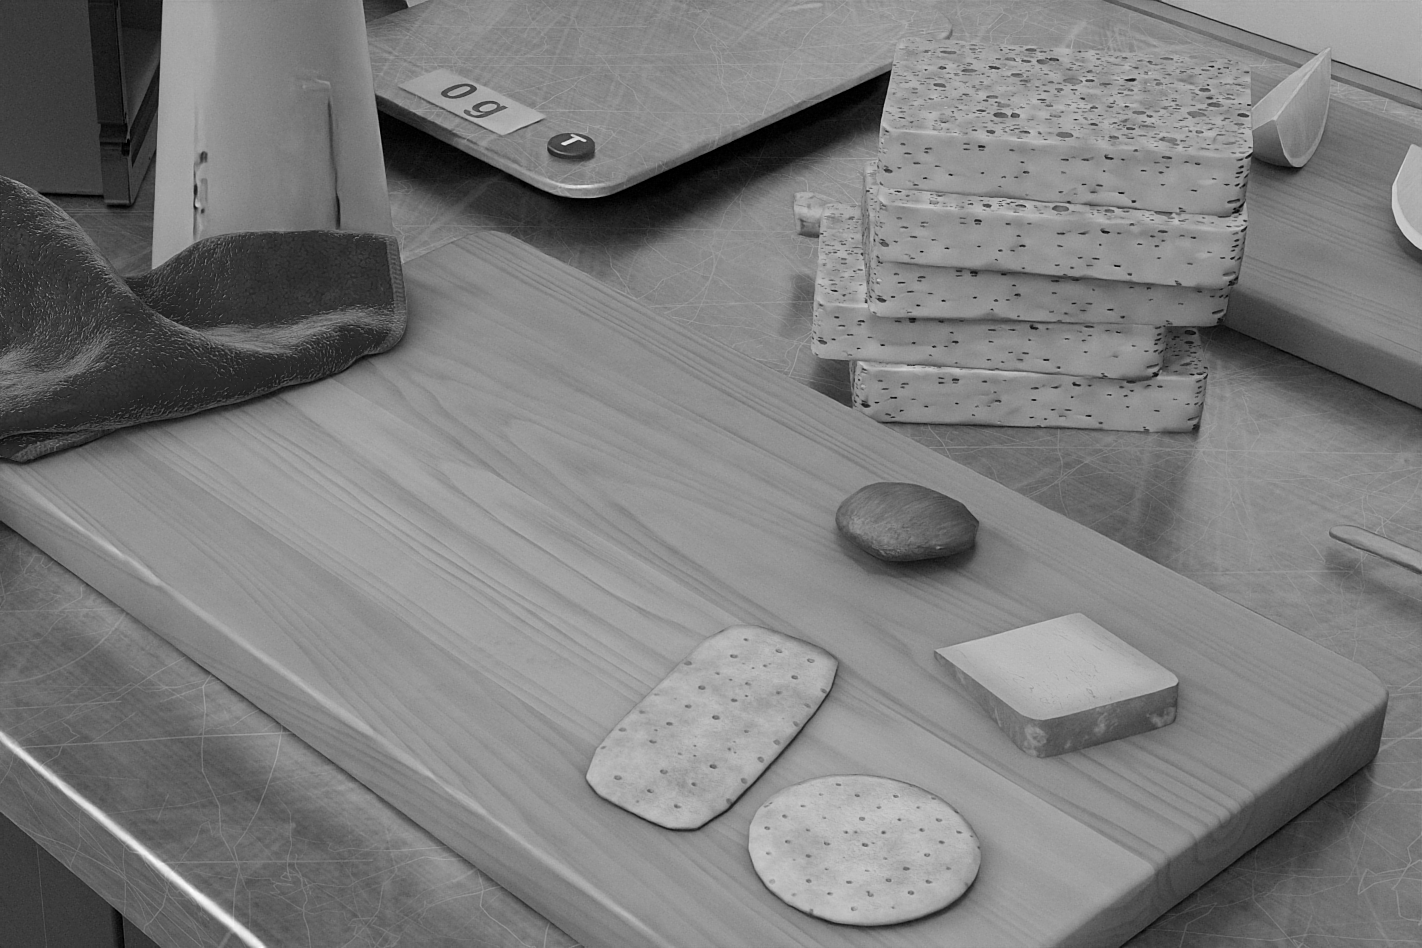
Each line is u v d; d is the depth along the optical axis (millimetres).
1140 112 889
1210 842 725
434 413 894
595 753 742
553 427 886
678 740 746
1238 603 804
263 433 885
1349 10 1138
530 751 749
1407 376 926
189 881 738
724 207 1054
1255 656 783
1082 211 877
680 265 1017
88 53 1035
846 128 1109
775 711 757
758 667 773
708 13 1160
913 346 913
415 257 1024
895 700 767
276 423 890
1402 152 1046
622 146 1058
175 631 819
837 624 796
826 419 889
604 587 812
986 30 1185
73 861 781
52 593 848
